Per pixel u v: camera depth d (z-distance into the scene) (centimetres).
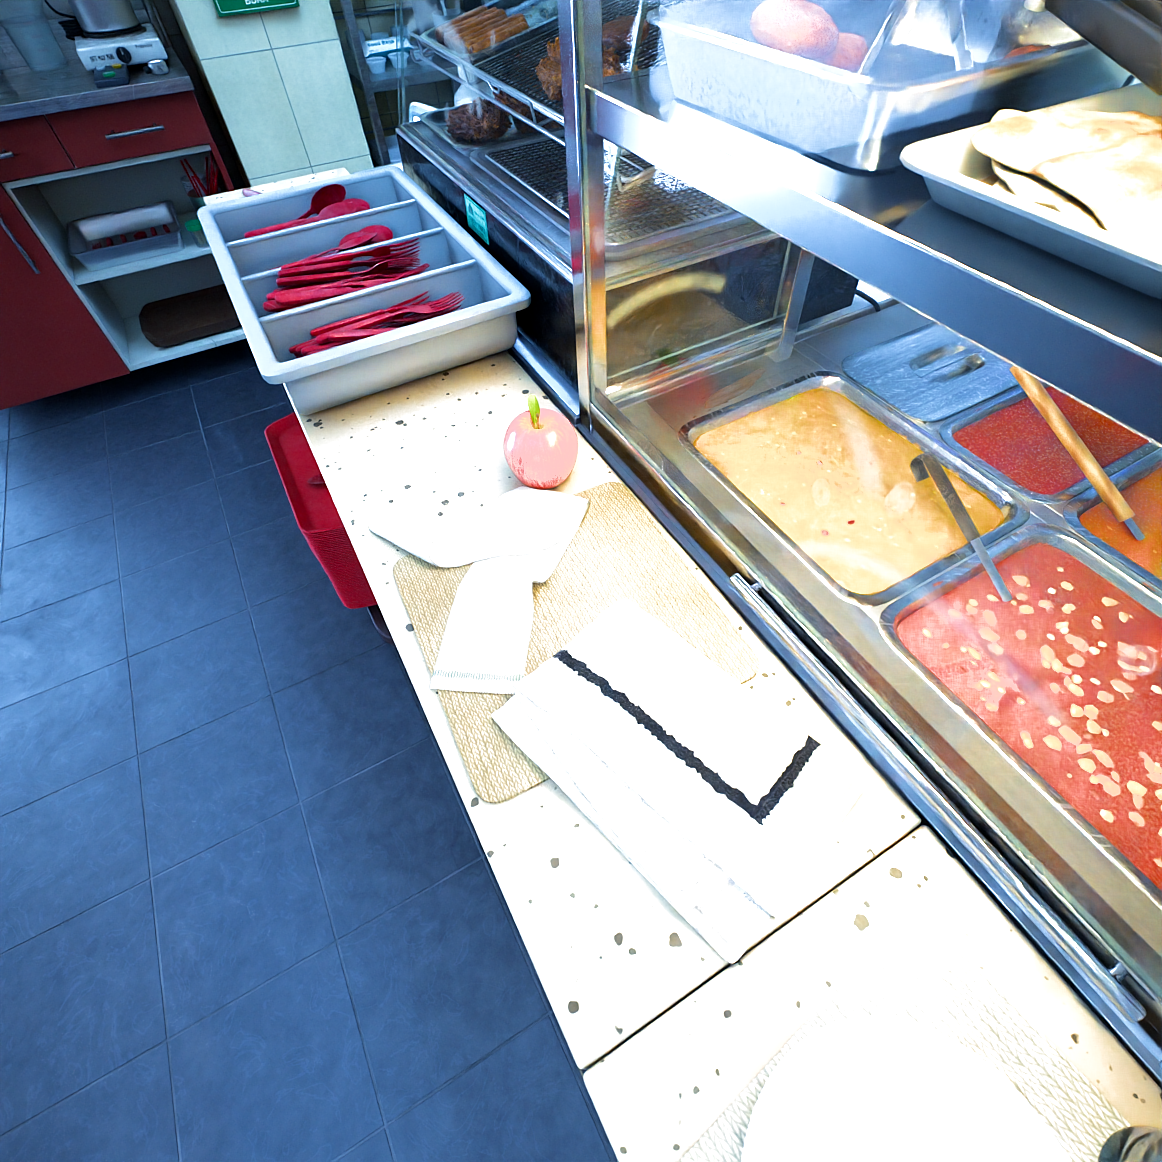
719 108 43.6
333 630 160.6
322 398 73.6
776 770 46.4
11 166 169.2
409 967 113.3
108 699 149.8
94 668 155.4
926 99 33.6
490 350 81.2
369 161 210.9
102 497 194.8
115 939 117.5
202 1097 102.6
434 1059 104.9
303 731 143.1
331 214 96.7
